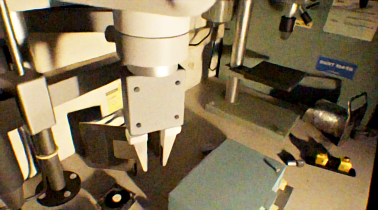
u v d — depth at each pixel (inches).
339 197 25.05
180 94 11.59
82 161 27.40
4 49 16.50
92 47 25.76
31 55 17.60
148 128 11.71
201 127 33.96
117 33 9.42
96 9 17.12
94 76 14.31
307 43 37.45
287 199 24.12
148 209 22.74
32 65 17.79
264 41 41.27
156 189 24.70
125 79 10.25
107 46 27.18
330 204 24.27
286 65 40.52
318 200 24.60
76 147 28.45
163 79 10.83
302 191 25.46
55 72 22.63
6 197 12.32
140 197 23.80
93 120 29.08
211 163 23.23
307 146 31.68
